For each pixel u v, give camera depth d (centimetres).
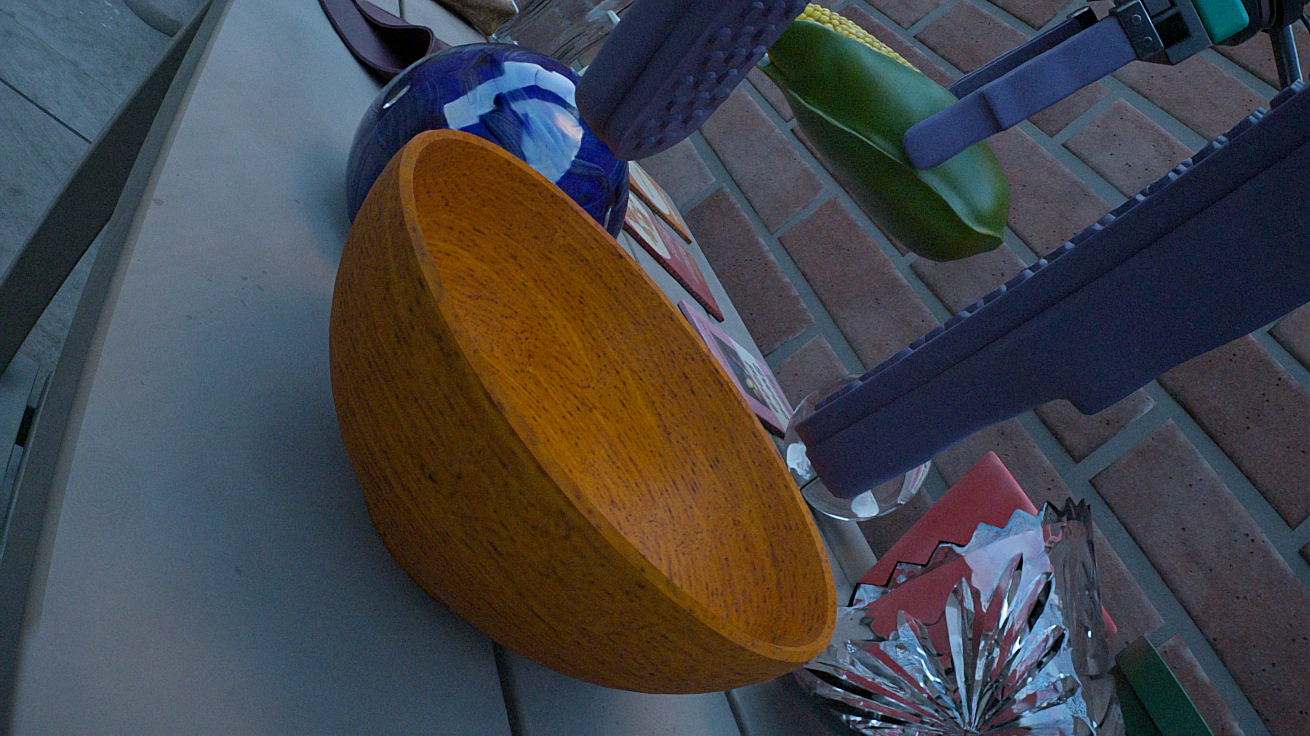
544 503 9.9
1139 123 55.5
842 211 69.1
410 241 10.9
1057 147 59.3
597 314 20.9
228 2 23.9
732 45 9.6
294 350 16.1
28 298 58.2
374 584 13.7
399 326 10.6
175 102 18.8
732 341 54.9
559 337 20.6
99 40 144.3
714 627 10.7
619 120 10.2
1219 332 6.0
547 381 20.3
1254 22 27.6
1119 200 54.0
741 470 20.1
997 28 68.7
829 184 71.9
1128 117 56.3
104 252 14.8
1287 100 5.3
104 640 8.7
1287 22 27.6
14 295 57.5
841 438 9.3
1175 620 39.5
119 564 9.6
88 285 14.3
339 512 14.2
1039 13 66.4
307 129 23.1
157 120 19.4
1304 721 32.5
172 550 10.5
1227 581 38.6
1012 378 7.5
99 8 150.5
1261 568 37.7
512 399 19.6
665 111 10.3
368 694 11.9
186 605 10.1
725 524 19.3
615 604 10.3
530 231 19.3
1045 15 65.9
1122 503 44.4
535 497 9.9
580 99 10.6
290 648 11.2
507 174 17.8
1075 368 7.0
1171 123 54.0
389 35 35.6
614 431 20.7
